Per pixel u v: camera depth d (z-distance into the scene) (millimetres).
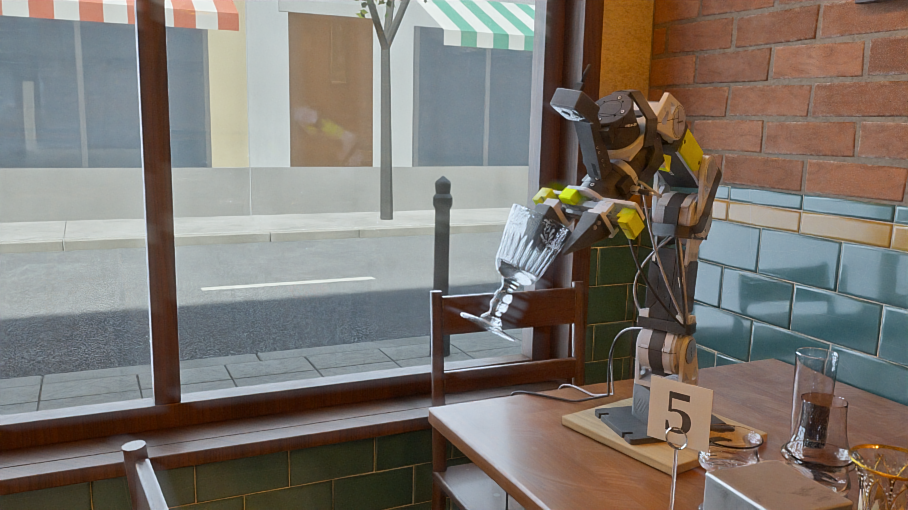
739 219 1744
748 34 1692
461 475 1735
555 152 2015
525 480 1072
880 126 1425
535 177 2026
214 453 1623
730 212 1767
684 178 1163
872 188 1447
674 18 1901
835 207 1518
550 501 1014
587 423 1242
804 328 1600
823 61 1527
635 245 2072
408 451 1885
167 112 1613
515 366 1810
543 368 1841
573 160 1962
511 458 1141
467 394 1975
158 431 1701
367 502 1862
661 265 1142
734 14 1730
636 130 980
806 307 1592
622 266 2062
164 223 1647
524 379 1826
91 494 1594
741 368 1591
